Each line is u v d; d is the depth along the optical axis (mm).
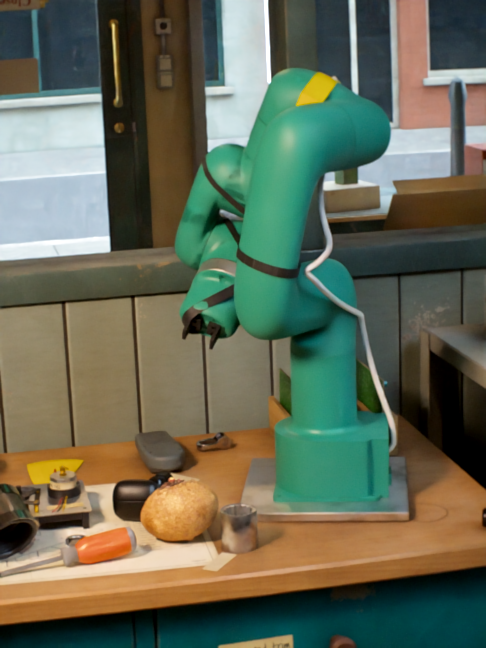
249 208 1534
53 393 1957
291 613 1539
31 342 1935
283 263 1524
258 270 1536
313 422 1660
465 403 2073
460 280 2029
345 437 1652
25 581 1492
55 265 1946
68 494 1669
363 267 1987
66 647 1501
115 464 1865
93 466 1861
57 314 1933
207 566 1511
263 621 1536
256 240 1530
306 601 1539
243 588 1488
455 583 1568
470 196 2192
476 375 1801
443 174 11139
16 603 1446
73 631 1498
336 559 1512
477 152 5882
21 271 1915
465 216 2225
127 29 5884
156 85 5972
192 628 1522
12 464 1884
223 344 1985
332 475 1648
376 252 1985
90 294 1926
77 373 1957
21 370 1942
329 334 1638
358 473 1643
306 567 1498
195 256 1718
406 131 14734
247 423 2018
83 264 1943
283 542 1568
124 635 1510
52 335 1939
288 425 1704
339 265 1647
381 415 1730
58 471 1696
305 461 1653
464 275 2027
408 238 2025
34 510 1628
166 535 1560
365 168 11719
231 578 1484
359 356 2025
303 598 1538
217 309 1658
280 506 1647
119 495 1643
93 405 1971
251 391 2008
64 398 1962
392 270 1995
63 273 1912
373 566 1510
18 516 1512
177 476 1805
